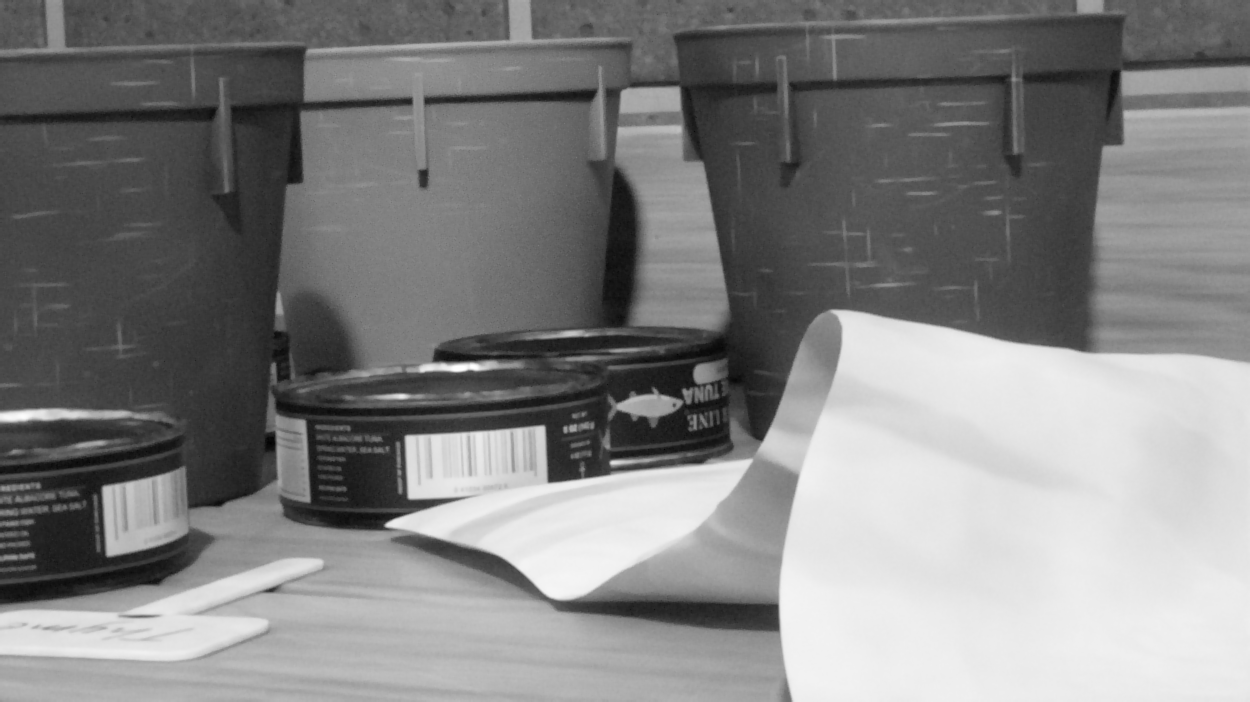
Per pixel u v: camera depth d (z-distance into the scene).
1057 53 0.814
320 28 1.149
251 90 0.759
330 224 0.918
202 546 0.704
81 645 0.570
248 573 0.648
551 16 1.096
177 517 0.663
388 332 0.918
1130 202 0.951
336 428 0.718
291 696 0.523
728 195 0.845
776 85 0.818
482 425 0.712
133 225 0.745
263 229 0.778
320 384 0.771
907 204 0.813
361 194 0.910
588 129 0.930
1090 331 0.962
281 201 0.791
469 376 0.784
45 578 0.634
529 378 0.770
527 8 1.106
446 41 1.120
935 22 0.799
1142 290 0.952
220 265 0.763
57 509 0.634
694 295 1.035
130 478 0.645
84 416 0.708
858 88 0.808
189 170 0.750
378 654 0.559
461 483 0.712
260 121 0.769
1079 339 0.857
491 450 0.713
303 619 0.600
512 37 1.110
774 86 0.819
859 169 0.813
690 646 0.554
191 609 0.609
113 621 0.595
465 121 0.903
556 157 0.920
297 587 0.640
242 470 0.784
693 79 0.844
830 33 0.805
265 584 0.637
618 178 1.046
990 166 0.814
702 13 1.064
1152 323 0.951
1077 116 0.829
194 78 0.744
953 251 0.816
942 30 0.801
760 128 0.826
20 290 0.742
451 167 0.905
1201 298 0.942
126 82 0.734
